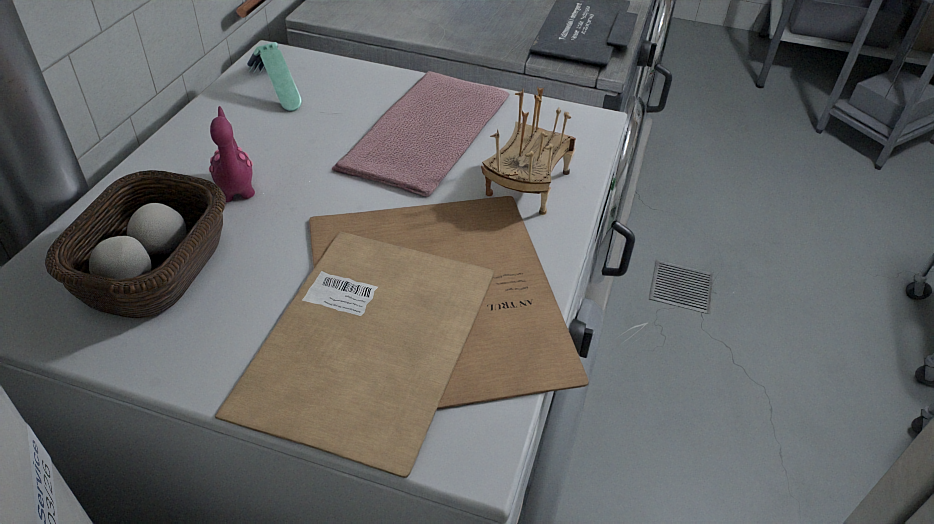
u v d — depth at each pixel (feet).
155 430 2.612
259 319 2.753
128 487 3.082
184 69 4.377
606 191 3.540
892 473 1.046
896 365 7.455
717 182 9.585
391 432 2.393
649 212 9.083
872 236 8.912
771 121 10.710
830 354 7.527
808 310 7.969
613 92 4.189
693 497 6.303
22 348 2.612
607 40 4.426
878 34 10.824
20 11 3.188
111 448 2.854
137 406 2.541
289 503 2.670
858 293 8.189
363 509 2.509
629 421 6.841
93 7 3.580
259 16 5.024
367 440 2.369
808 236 8.867
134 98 4.019
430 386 2.527
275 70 3.768
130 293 2.539
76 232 2.731
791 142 10.331
